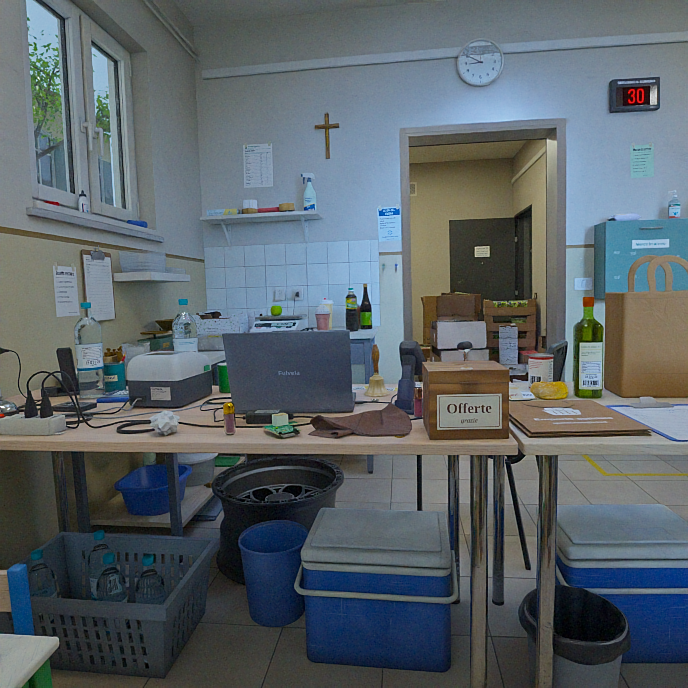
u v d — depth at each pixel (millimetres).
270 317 3104
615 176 3210
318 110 3394
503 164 7238
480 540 1100
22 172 1842
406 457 3255
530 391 1457
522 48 3178
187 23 3347
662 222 3027
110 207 2544
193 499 2277
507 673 1377
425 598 1332
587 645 1101
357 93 3353
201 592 1644
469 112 3280
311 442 1079
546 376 1530
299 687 1353
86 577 1749
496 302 6114
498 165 7248
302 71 3382
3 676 781
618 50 3136
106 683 1380
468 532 2210
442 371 1053
